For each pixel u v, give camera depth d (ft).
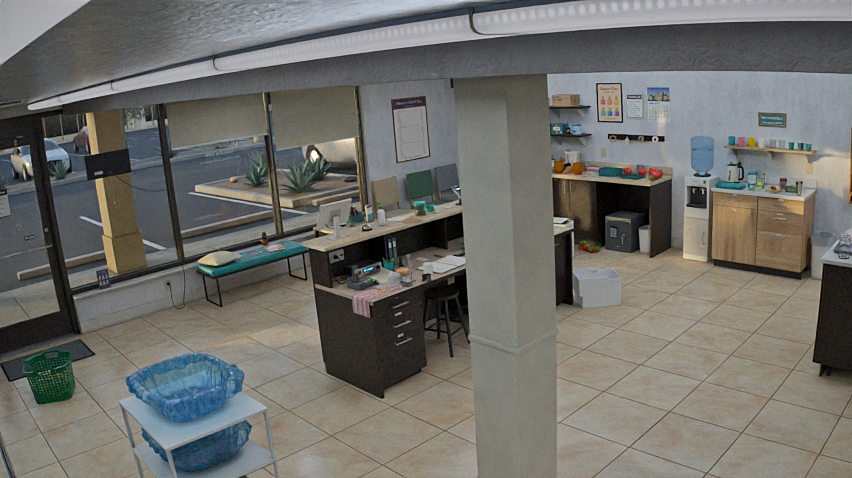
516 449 10.411
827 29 4.346
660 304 20.279
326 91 27.318
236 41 5.652
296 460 13.388
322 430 14.565
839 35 4.288
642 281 22.530
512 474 10.612
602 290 20.428
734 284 21.338
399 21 5.061
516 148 9.289
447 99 31.830
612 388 15.345
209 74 8.348
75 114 18.778
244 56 6.837
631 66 5.696
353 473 12.818
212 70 7.515
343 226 26.835
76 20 2.757
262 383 17.087
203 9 3.148
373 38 5.297
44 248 20.336
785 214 20.801
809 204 20.744
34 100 14.249
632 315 19.636
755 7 3.107
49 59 4.464
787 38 4.605
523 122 9.326
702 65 5.202
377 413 15.183
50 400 16.255
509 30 4.398
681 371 15.766
